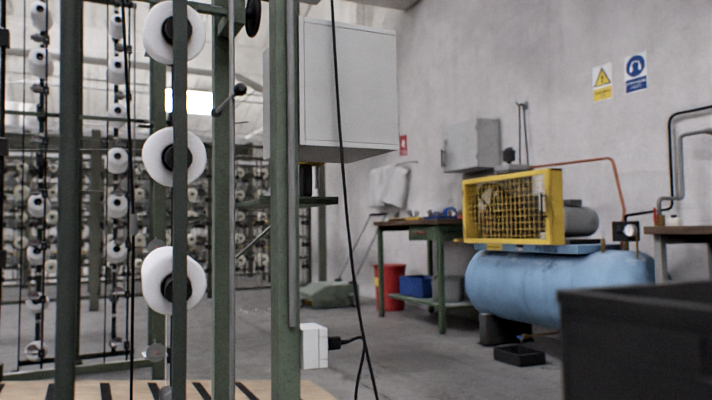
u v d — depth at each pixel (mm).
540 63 4352
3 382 2492
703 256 3205
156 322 3066
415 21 6013
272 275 1226
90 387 2531
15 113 2951
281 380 1186
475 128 4659
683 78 3323
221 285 1656
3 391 2356
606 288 631
